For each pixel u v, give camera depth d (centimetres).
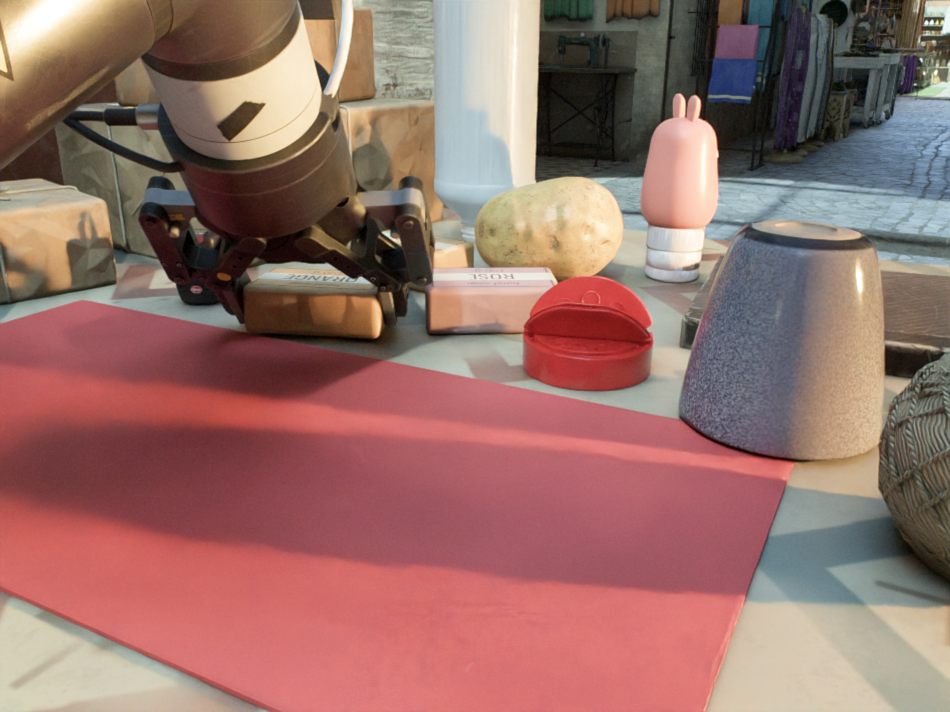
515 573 26.3
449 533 28.4
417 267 43.1
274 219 36.1
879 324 33.4
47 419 36.8
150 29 25.6
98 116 35.8
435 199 78.2
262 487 31.3
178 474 32.2
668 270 58.8
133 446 34.4
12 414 37.3
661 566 26.7
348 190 38.6
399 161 73.1
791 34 677.9
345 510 29.8
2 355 44.3
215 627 23.8
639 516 29.5
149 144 60.8
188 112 31.7
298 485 31.5
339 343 46.9
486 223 57.6
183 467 32.7
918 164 714.2
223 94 30.7
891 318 46.2
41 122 24.1
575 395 40.2
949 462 24.4
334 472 32.4
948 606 25.2
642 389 40.9
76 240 55.3
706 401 35.0
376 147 70.5
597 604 24.9
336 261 42.0
